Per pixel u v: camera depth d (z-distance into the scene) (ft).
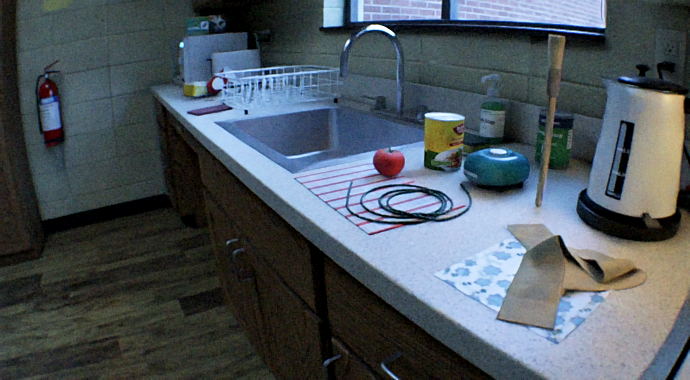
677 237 1.715
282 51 6.793
